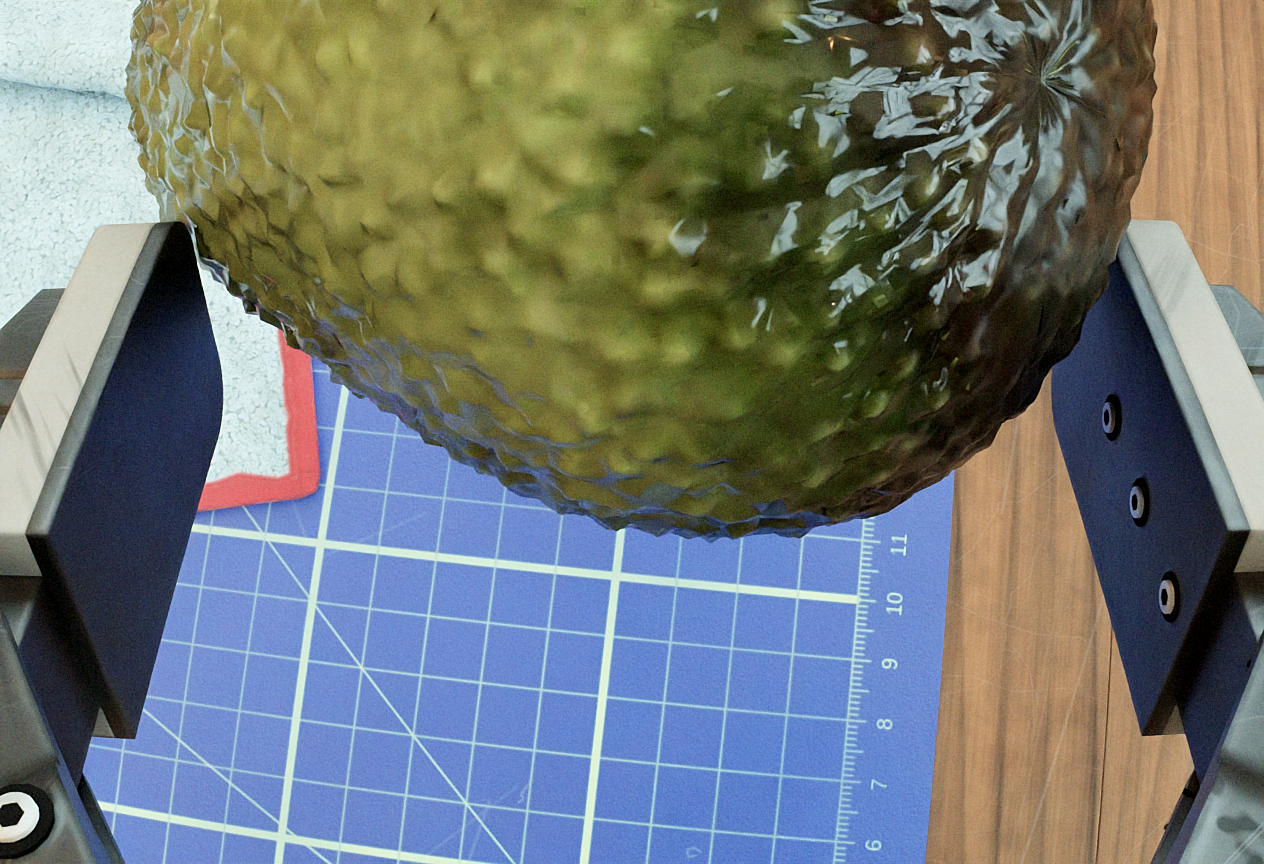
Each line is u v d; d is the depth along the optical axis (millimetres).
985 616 236
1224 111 260
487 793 227
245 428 242
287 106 85
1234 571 87
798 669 232
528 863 224
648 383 81
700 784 227
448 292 82
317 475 240
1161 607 95
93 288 103
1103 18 85
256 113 88
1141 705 100
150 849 225
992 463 242
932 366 86
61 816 63
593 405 84
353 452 243
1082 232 89
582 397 83
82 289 103
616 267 77
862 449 88
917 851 223
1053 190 84
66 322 100
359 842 226
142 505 103
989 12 77
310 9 81
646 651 233
